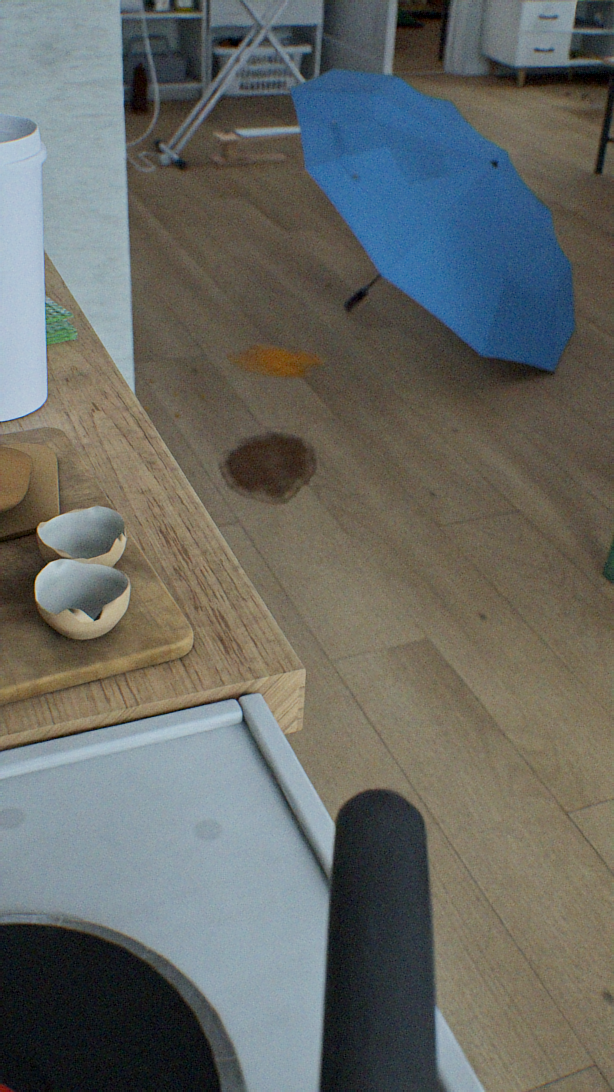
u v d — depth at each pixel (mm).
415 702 1879
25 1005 366
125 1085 345
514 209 2921
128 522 614
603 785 1737
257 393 2819
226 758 482
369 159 2703
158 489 645
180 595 561
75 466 644
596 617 2101
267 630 541
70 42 1820
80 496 617
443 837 1635
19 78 1826
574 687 1929
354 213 2669
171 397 2779
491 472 2540
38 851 435
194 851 438
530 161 4841
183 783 468
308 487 2447
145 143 4792
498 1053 1350
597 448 2660
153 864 432
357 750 1778
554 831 1654
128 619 528
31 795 459
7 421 705
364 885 318
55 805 455
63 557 530
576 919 1522
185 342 3060
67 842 439
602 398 2890
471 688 1915
